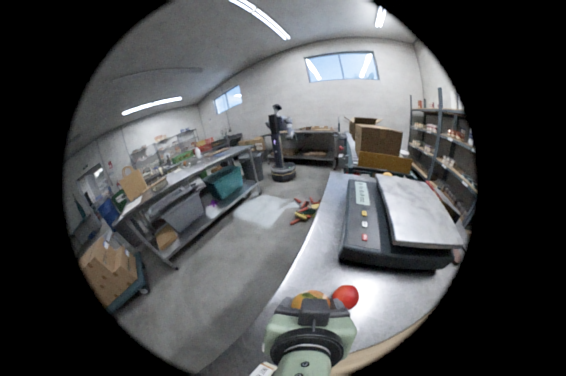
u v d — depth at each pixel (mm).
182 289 659
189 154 1920
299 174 2444
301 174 2429
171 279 730
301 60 1910
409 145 1457
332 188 487
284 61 2111
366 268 173
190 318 417
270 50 1863
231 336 346
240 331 392
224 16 534
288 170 2131
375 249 155
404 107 1164
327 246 263
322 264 223
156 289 564
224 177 1506
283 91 2655
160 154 3900
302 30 1057
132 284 374
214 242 1223
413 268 91
